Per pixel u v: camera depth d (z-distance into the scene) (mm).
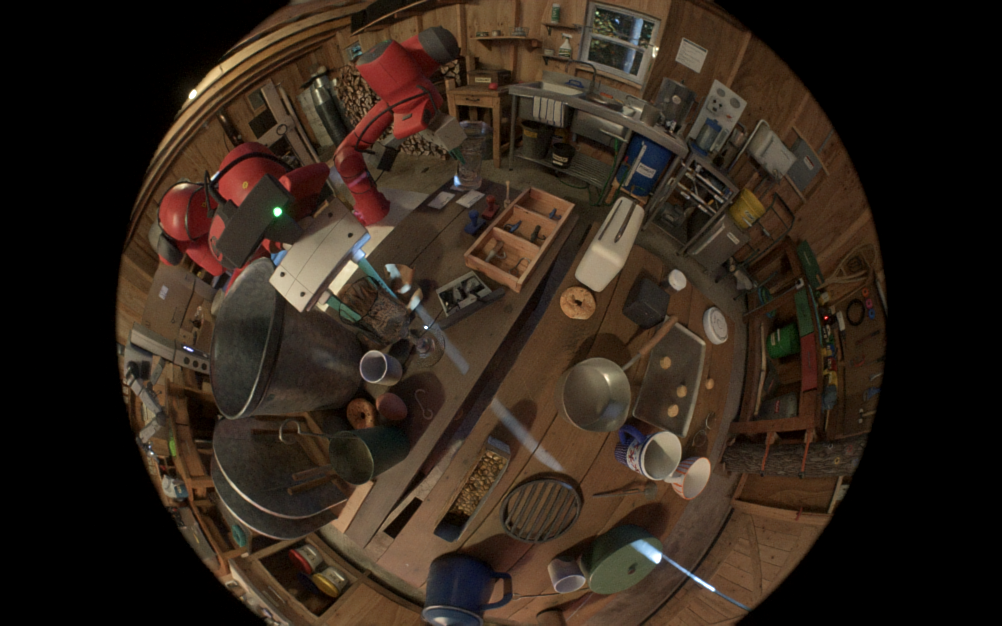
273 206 81
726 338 465
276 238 126
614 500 357
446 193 704
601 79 973
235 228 62
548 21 554
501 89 1140
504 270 579
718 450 953
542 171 1857
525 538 318
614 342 493
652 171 1200
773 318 1150
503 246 607
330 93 1363
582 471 389
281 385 214
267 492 153
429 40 137
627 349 487
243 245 73
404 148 1961
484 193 705
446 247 615
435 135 303
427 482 967
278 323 204
